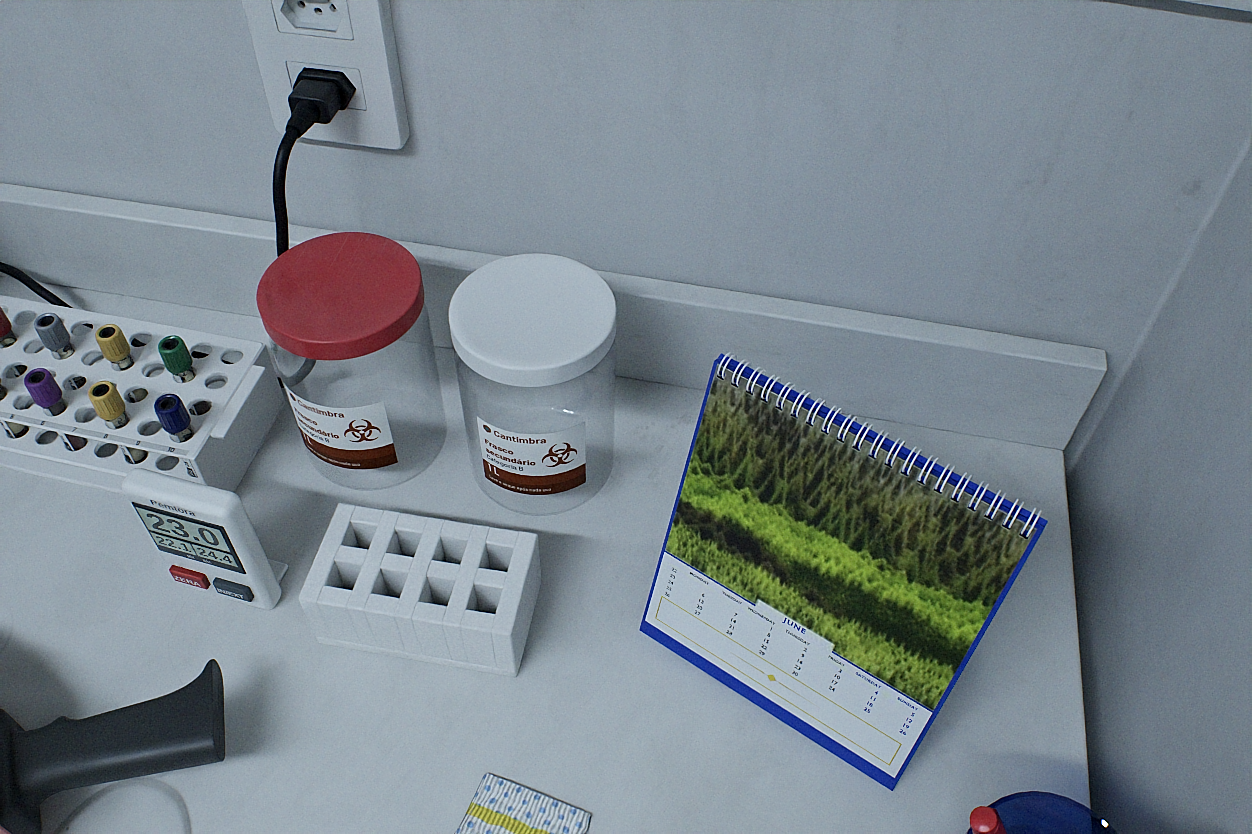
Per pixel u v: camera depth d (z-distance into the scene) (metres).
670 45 0.543
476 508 0.642
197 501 0.520
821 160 0.577
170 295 0.748
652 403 0.701
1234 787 0.426
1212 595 0.478
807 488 0.477
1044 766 0.540
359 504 0.642
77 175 0.705
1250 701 0.426
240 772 0.531
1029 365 0.630
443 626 0.537
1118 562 0.604
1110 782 0.557
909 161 0.566
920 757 0.543
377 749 0.541
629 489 0.654
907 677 0.490
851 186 0.586
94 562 0.611
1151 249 0.575
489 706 0.558
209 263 0.713
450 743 0.544
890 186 0.581
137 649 0.575
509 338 0.549
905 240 0.606
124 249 0.720
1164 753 0.498
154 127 0.658
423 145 0.626
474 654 0.555
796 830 0.517
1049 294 0.614
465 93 0.592
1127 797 0.532
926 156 0.561
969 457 0.675
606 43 0.550
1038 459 0.675
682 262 0.655
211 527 0.528
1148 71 0.499
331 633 0.566
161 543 0.559
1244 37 0.475
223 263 0.710
